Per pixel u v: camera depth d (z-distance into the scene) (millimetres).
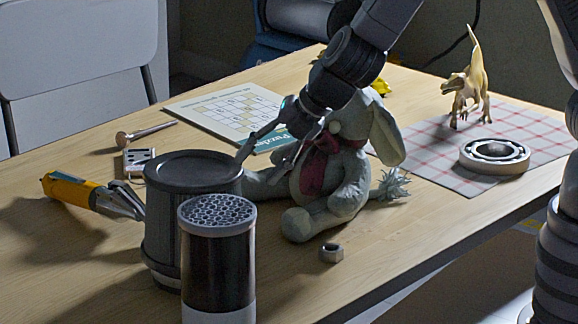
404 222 2177
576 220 1950
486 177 2321
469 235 2139
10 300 1956
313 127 1865
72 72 3008
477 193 2267
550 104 3989
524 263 2319
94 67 3041
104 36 3035
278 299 1962
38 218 2183
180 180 1930
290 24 4141
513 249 2363
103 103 4011
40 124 3861
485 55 4084
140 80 4094
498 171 2319
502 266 2310
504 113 2569
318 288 1991
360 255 2079
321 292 1980
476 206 2228
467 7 4076
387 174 2334
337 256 2053
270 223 2171
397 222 2176
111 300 1958
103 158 2386
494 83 4091
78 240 2118
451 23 4128
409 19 1794
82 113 3963
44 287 1989
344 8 4055
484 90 2509
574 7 1826
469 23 4088
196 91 2663
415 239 2126
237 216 1811
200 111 2560
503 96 2647
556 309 1982
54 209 2211
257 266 2048
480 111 2577
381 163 2373
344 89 1829
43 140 3883
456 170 2347
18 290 1981
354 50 1792
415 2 1786
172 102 2613
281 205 2228
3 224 2164
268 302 1955
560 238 1964
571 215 1949
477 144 2384
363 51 1797
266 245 2106
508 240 2392
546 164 2372
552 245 1967
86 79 3037
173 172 1953
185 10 4820
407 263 2058
